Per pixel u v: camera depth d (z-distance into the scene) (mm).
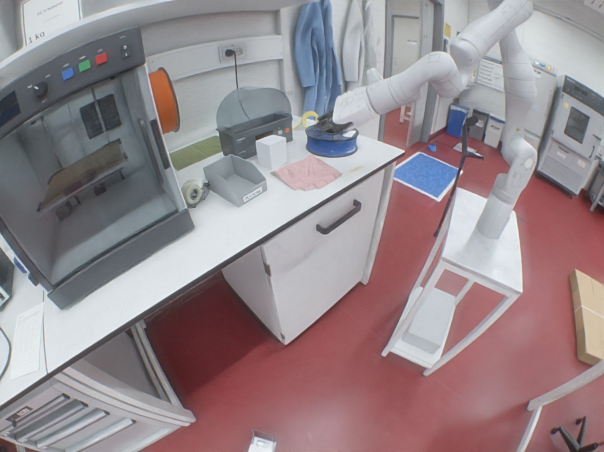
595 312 829
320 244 859
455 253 607
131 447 677
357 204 867
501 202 556
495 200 574
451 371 1000
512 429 631
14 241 247
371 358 1134
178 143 1024
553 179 2294
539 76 1836
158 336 1242
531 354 919
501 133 3125
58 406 347
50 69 190
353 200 872
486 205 623
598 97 1072
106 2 434
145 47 679
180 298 1456
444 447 697
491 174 2550
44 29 262
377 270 1572
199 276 476
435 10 1924
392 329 1248
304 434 860
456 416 806
